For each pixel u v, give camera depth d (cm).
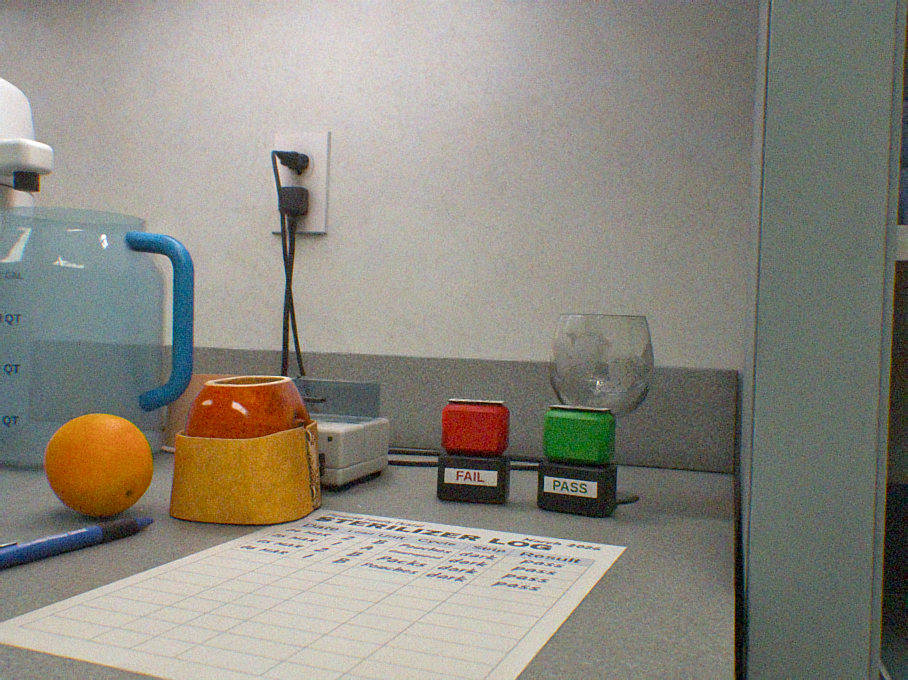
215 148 102.8
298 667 33.2
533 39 91.1
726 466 83.6
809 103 42.3
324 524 56.9
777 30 42.7
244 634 36.6
